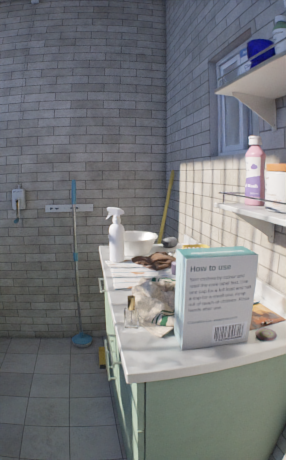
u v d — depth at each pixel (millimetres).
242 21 917
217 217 1315
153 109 2062
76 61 1891
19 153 1925
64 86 1908
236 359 599
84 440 1163
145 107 2049
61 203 2043
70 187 2038
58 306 2154
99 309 2221
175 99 1851
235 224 1147
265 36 798
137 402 584
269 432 709
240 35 959
